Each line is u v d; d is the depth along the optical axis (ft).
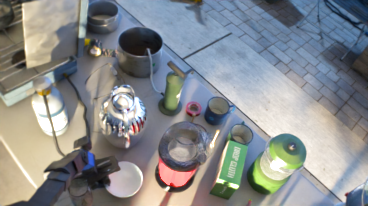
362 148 7.582
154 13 8.744
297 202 3.614
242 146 3.382
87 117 3.639
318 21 10.480
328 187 6.704
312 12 10.719
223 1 9.836
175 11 8.999
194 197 3.378
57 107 3.056
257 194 3.564
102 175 2.788
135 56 3.806
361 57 8.925
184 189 3.380
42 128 3.301
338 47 9.842
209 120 3.921
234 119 4.110
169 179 3.163
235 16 9.503
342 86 8.760
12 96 3.363
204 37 8.605
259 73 8.263
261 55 8.716
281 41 9.296
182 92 4.175
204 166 3.621
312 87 8.432
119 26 4.643
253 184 3.530
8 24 3.798
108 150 3.463
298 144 3.114
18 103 3.527
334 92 8.543
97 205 3.089
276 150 3.044
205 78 7.727
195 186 3.454
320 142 7.382
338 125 7.840
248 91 7.799
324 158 7.135
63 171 2.174
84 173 2.691
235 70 8.124
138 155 3.513
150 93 4.048
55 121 3.177
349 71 9.255
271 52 8.886
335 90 8.589
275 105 7.734
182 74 3.380
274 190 3.488
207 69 7.919
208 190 3.461
